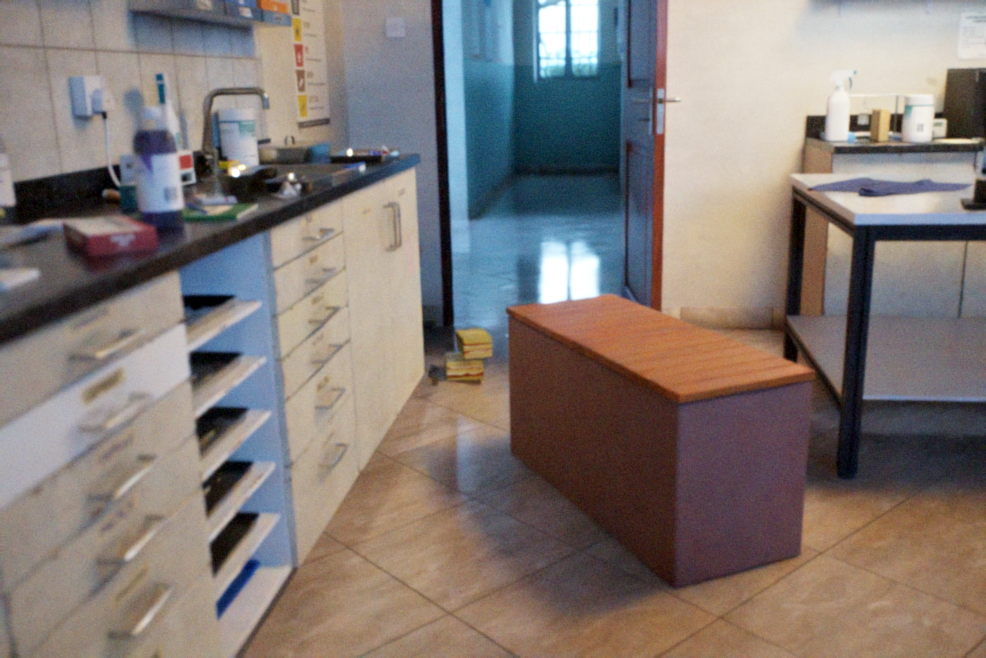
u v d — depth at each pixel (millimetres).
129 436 1294
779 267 4141
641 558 2204
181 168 2238
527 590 2097
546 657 1851
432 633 1942
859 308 2510
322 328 2160
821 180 3198
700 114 4017
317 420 2128
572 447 2474
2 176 1682
